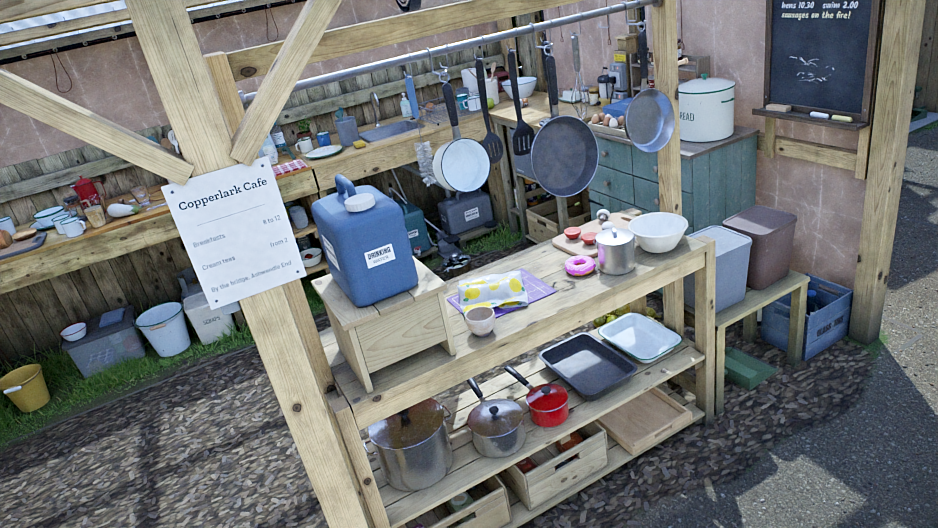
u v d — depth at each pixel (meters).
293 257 1.348
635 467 2.374
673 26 1.957
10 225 3.395
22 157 3.507
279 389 1.436
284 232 1.320
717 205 2.974
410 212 4.181
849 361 2.700
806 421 2.434
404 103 4.345
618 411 2.547
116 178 3.748
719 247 2.355
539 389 2.186
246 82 3.962
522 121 1.886
